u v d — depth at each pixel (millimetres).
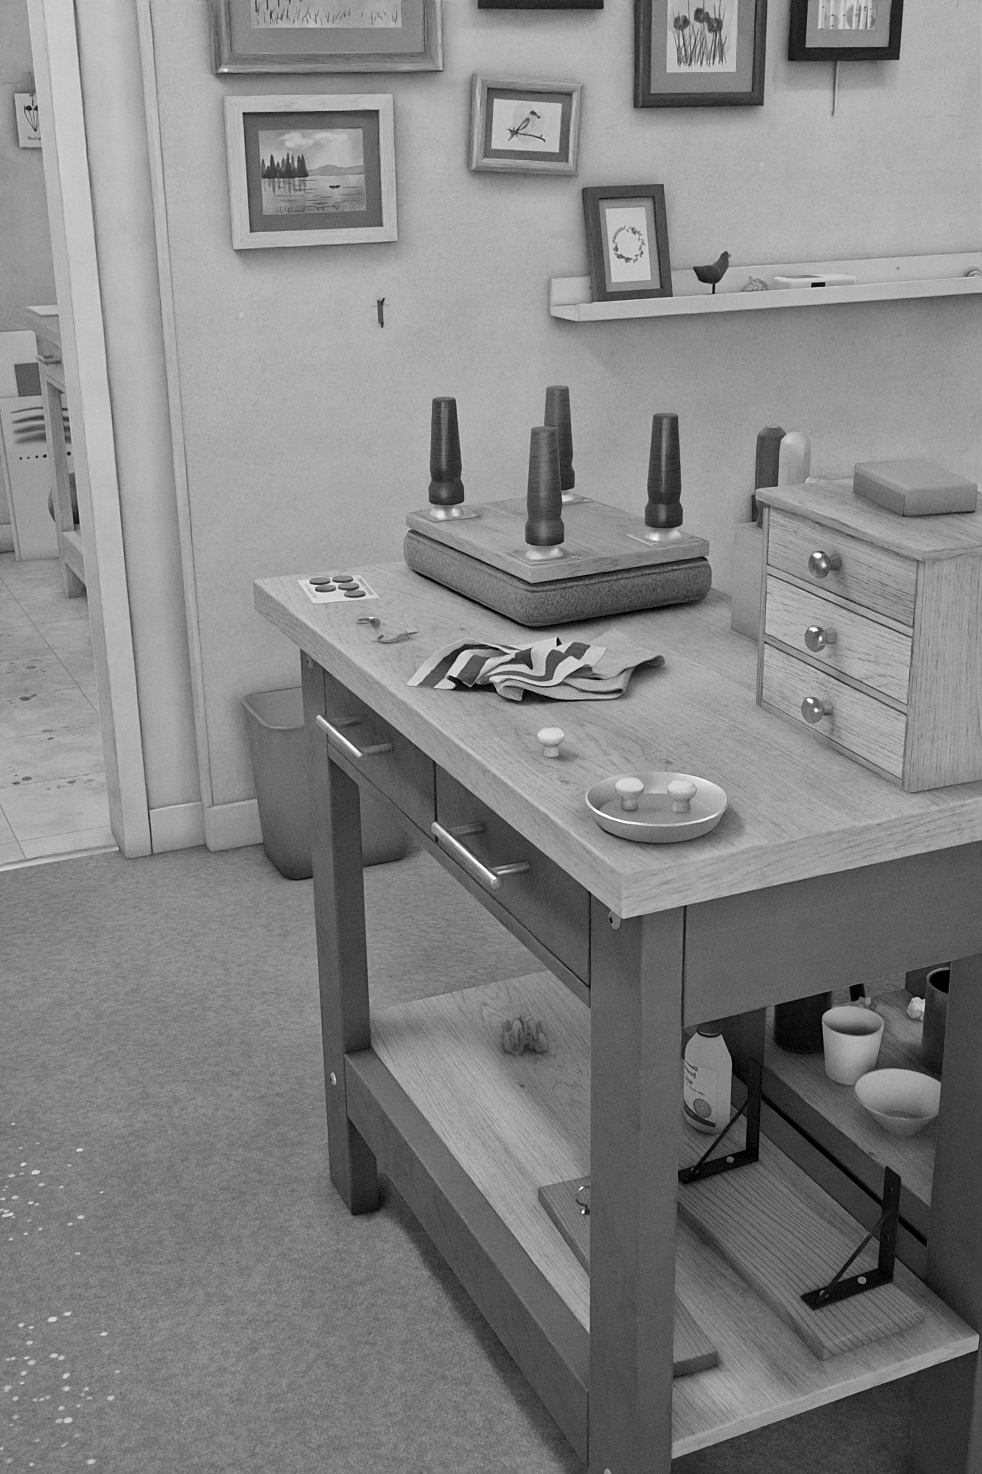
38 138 5244
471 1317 2034
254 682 3254
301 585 2000
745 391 3494
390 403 3191
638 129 3222
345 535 3236
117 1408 1901
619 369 3362
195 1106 2474
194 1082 2535
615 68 3167
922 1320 1650
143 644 3183
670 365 3405
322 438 3158
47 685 4296
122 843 3313
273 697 3248
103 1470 1815
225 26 2846
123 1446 1847
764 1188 1829
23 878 3219
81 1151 2372
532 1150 1934
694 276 3350
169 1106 2475
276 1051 2614
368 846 3224
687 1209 1797
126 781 3240
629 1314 1455
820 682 1474
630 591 1841
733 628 1803
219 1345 1995
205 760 3258
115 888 3170
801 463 1681
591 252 3219
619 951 1362
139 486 3088
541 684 1629
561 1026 2192
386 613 1887
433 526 1974
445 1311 2045
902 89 3425
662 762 1449
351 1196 2213
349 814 2037
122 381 3018
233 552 3157
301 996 2774
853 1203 1832
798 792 1381
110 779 3323
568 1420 1626
